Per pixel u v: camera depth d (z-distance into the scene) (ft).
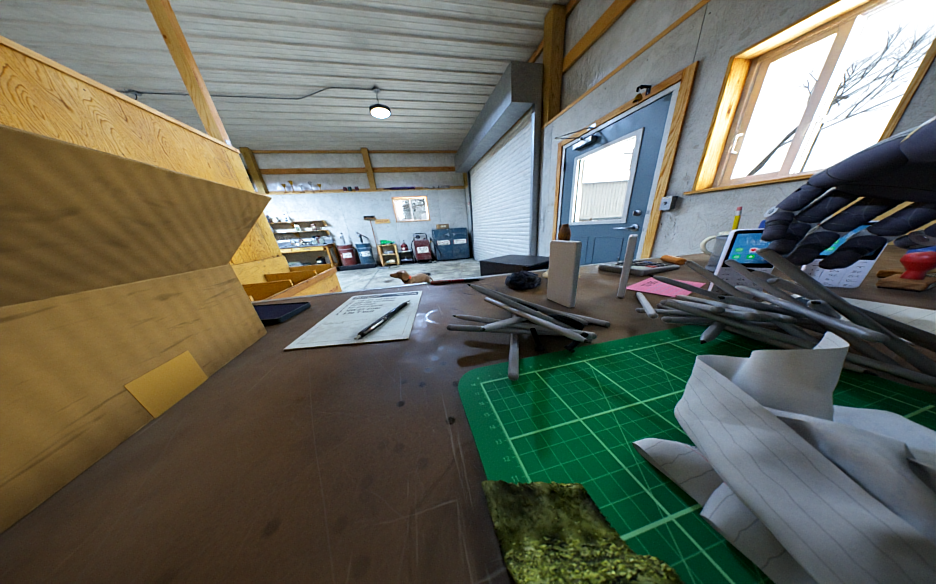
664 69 4.148
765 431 0.295
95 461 0.430
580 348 0.696
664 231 4.647
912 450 0.299
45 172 0.311
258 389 0.614
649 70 4.381
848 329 0.478
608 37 5.588
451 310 1.112
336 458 0.409
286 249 15.666
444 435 0.440
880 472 0.236
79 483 0.395
